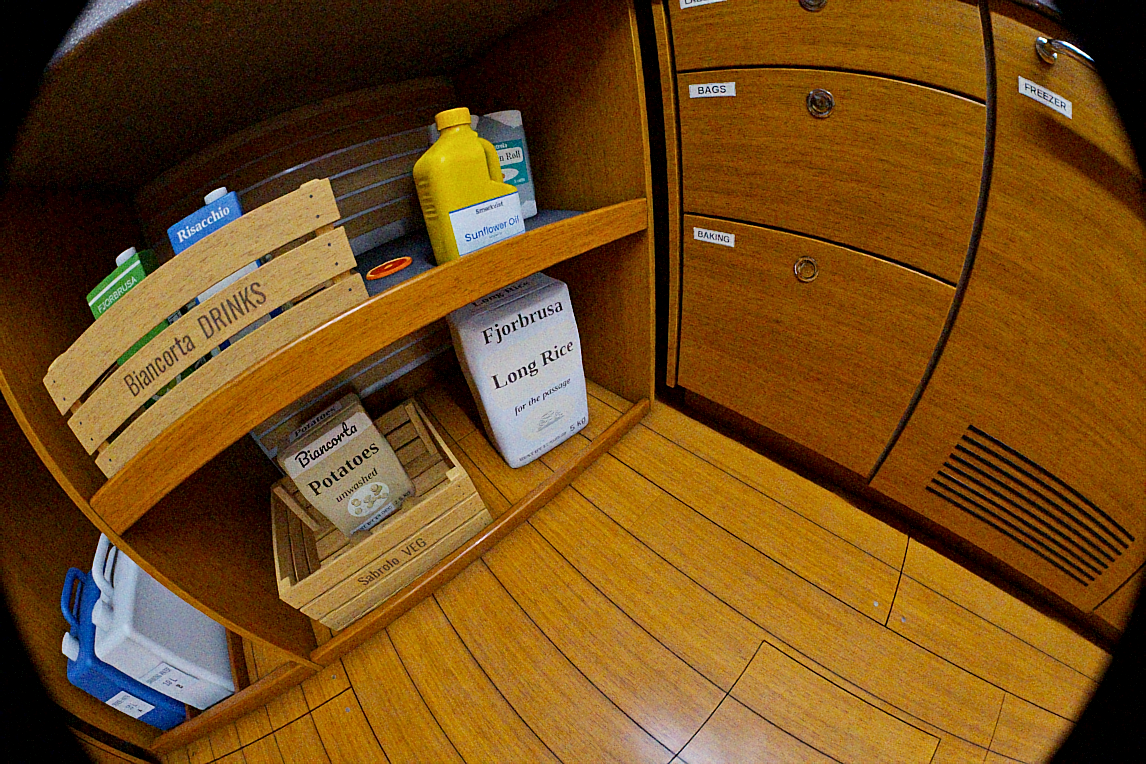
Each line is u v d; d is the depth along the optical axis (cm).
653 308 67.2
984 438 25.8
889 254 30.5
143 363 16.3
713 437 74.0
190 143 31.0
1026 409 18.9
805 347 46.9
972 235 20.8
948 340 27.7
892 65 17.5
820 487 57.8
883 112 22.0
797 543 50.3
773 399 56.2
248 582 35.6
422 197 39.3
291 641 36.2
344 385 86.3
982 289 21.3
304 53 29.1
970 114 13.1
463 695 38.4
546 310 61.8
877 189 27.9
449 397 99.4
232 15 11.3
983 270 20.4
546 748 31.6
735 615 43.6
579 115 53.4
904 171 23.9
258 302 24.8
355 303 32.9
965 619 25.3
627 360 80.1
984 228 18.3
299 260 26.7
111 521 12.5
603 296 75.4
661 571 52.4
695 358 66.5
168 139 23.5
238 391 23.5
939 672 21.6
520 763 29.8
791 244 41.2
